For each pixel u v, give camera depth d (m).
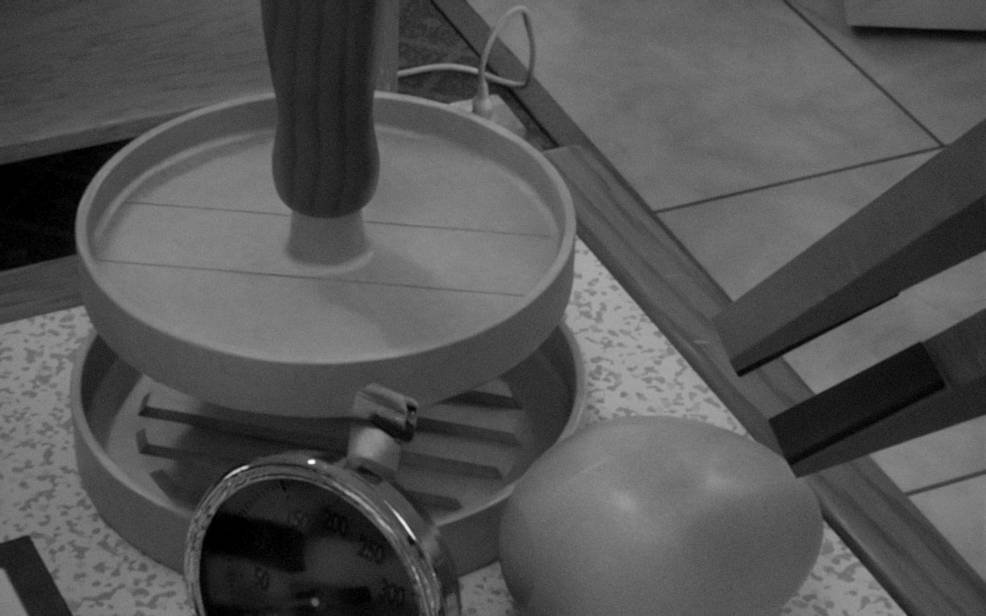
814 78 2.321
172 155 0.675
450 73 2.313
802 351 1.977
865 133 2.245
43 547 0.638
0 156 1.850
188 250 0.641
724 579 0.575
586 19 2.401
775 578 0.586
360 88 0.605
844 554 0.642
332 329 0.615
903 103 2.289
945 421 0.465
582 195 0.775
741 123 2.254
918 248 0.443
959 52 2.367
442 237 0.648
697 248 2.091
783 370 0.705
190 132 0.676
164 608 0.620
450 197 0.664
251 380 0.592
